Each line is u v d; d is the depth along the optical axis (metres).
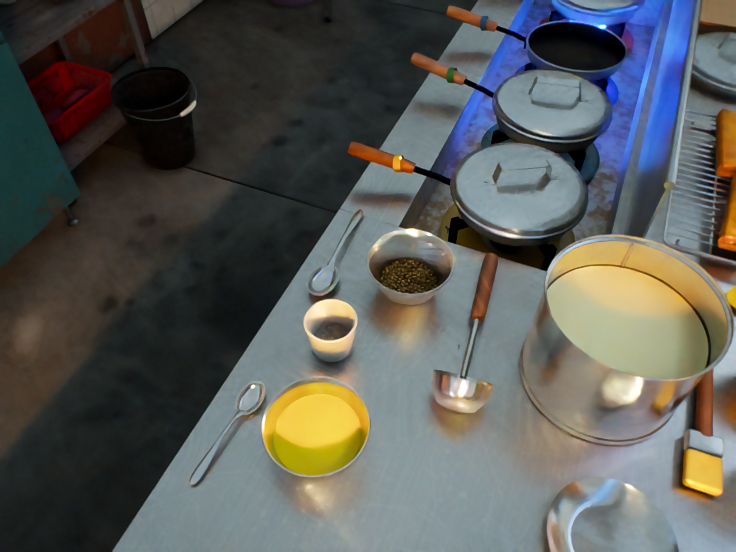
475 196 0.888
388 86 2.677
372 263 0.816
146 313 1.863
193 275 1.963
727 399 0.726
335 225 0.915
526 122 1.010
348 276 0.849
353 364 0.756
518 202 0.874
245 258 2.012
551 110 1.021
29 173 1.812
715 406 0.719
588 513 0.633
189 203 2.184
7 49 1.624
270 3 3.180
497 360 0.760
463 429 0.700
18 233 1.842
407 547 0.615
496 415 0.711
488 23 1.230
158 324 1.836
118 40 2.728
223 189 2.233
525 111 1.024
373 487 0.655
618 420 0.644
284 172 2.296
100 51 2.651
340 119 2.517
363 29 3.004
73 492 1.504
